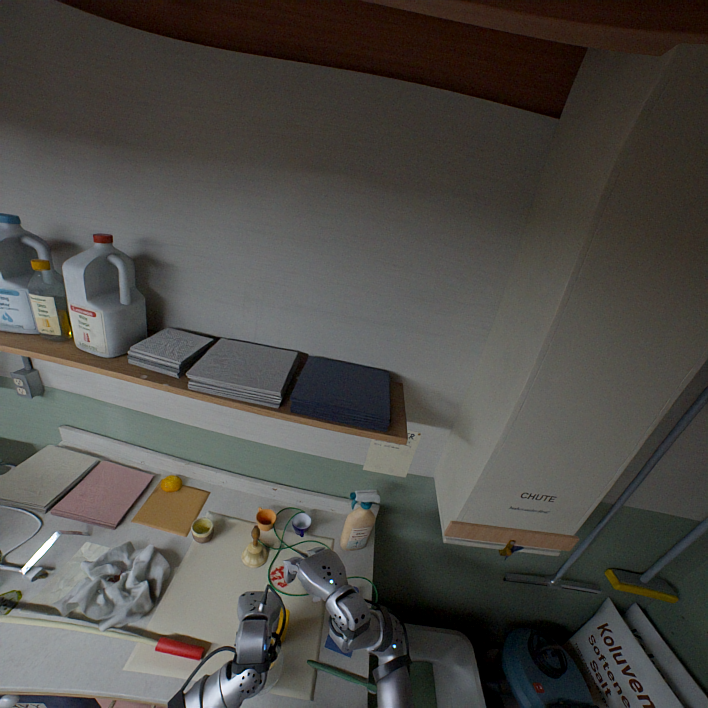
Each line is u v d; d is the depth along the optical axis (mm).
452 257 808
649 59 440
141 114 712
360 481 1143
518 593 1396
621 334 574
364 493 952
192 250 850
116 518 934
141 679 656
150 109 706
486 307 853
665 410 633
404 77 679
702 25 388
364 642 518
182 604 789
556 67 646
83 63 679
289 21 650
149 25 674
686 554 1199
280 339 940
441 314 872
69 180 788
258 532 899
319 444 1087
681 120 432
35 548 834
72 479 1007
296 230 812
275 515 1059
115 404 1103
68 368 1056
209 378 720
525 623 1508
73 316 731
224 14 654
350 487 1159
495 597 1420
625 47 415
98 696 647
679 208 476
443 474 992
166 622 746
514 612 1470
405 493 1152
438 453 1065
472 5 390
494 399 762
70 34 662
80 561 825
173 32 675
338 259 835
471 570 1334
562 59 640
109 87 693
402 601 1480
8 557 808
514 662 1215
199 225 821
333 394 764
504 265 803
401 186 748
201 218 813
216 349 846
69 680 645
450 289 843
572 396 638
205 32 670
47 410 1154
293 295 884
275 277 867
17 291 735
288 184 765
